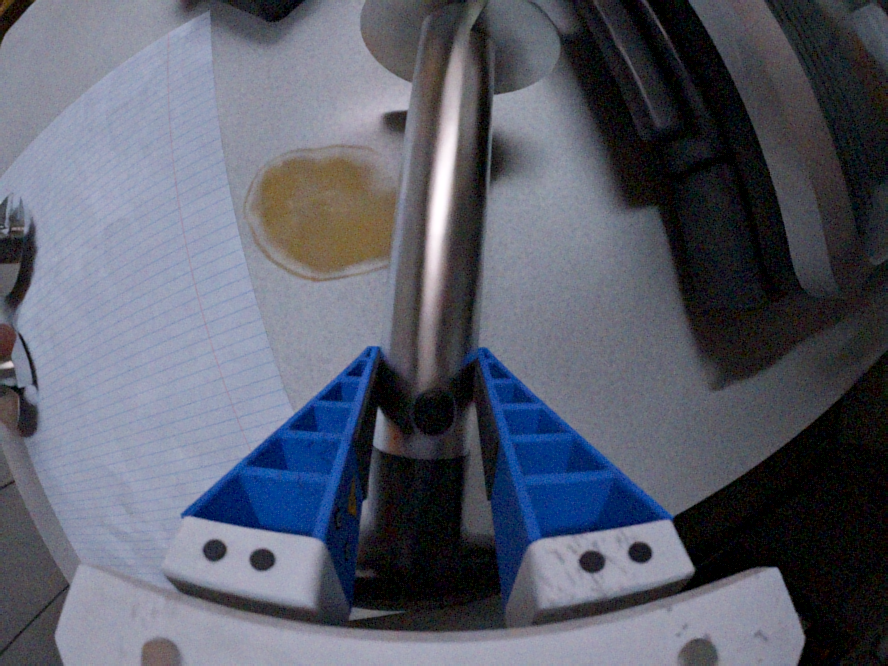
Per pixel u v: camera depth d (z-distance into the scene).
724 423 0.225
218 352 0.201
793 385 0.228
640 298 0.213
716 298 0.178
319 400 0.101
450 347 0.120
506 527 0.076
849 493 0.885
